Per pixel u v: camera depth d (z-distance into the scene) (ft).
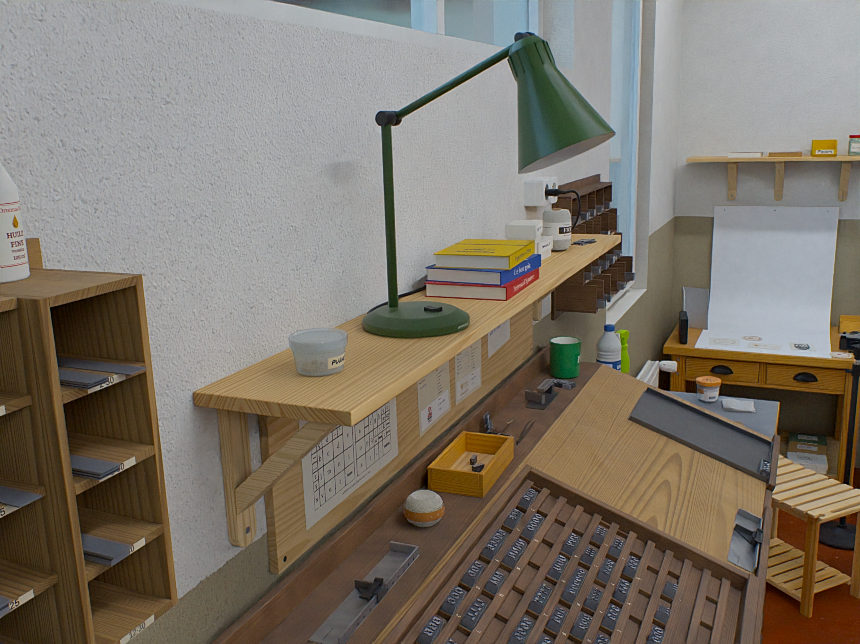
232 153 3.307
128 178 2.811
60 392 2.053
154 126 2.905
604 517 4.920
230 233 3.330
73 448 2.364
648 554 4.695
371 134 4.341
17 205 2.212
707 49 13.821
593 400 6.593
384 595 3.842
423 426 5.085
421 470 4.995
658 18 11.809
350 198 4.187
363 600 3.830
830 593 10.650
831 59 13.134
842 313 13.887
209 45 3.139
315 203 3.892
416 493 4.574
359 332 3.994
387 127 3.930
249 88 3.379
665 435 6.357
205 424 3.269
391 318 3.924
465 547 4.147
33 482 2.135
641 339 12.346
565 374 6.972
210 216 3.211
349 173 4.161
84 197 2.645
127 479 2.445
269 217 3.565
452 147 5.335
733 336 13.463
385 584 3.853
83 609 2.170
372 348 3.704
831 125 13.338
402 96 4.638
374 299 4.498
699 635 4.205
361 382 3.224
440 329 3.867
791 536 12.100
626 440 6.097
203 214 3.173
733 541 5.195
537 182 6.690
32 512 2.163
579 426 6.080
